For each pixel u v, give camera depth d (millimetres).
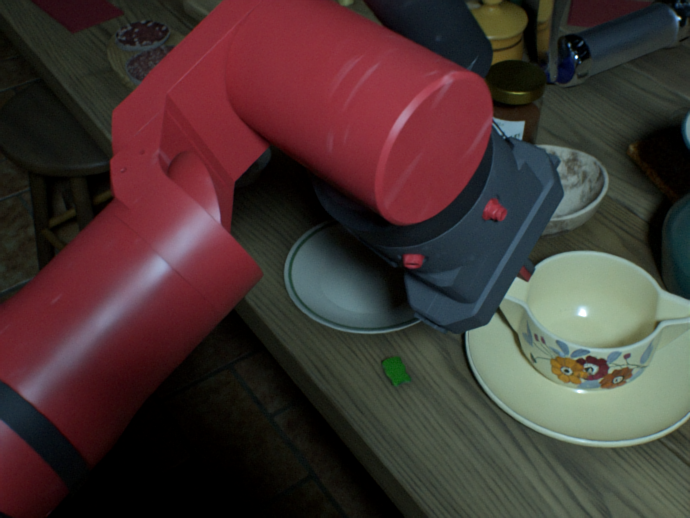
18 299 331
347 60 333
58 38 1187
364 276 844
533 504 671
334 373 765
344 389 752
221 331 1820
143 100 360
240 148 402
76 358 318
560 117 1034
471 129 345
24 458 312
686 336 764
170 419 1665
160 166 338
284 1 364
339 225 886
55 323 319
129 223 329
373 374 763
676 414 707
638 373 706
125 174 343
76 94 1090
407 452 706
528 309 706
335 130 331
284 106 349
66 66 1136
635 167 963
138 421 1661
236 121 392
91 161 1497
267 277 852
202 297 334
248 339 1803
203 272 330
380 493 1540
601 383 699
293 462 1589
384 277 842
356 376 762
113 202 343
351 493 1541
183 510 1525
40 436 309
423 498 676
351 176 333
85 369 319
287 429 1641
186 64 363
